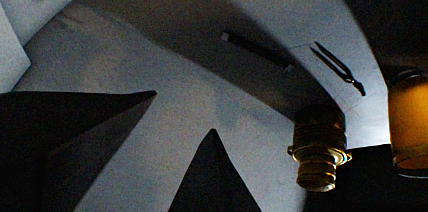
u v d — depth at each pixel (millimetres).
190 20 226
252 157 478
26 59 255
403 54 107
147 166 347
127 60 377
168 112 393
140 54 394
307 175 222
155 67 404
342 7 118
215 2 187
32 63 283
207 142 84
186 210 61
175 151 381
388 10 90
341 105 222
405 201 466
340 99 215
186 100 421
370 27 114
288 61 213
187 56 293
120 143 76
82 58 333
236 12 188
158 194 343
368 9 102
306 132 246
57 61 308
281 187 516
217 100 463
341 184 818
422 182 426
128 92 363
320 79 208
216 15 203
